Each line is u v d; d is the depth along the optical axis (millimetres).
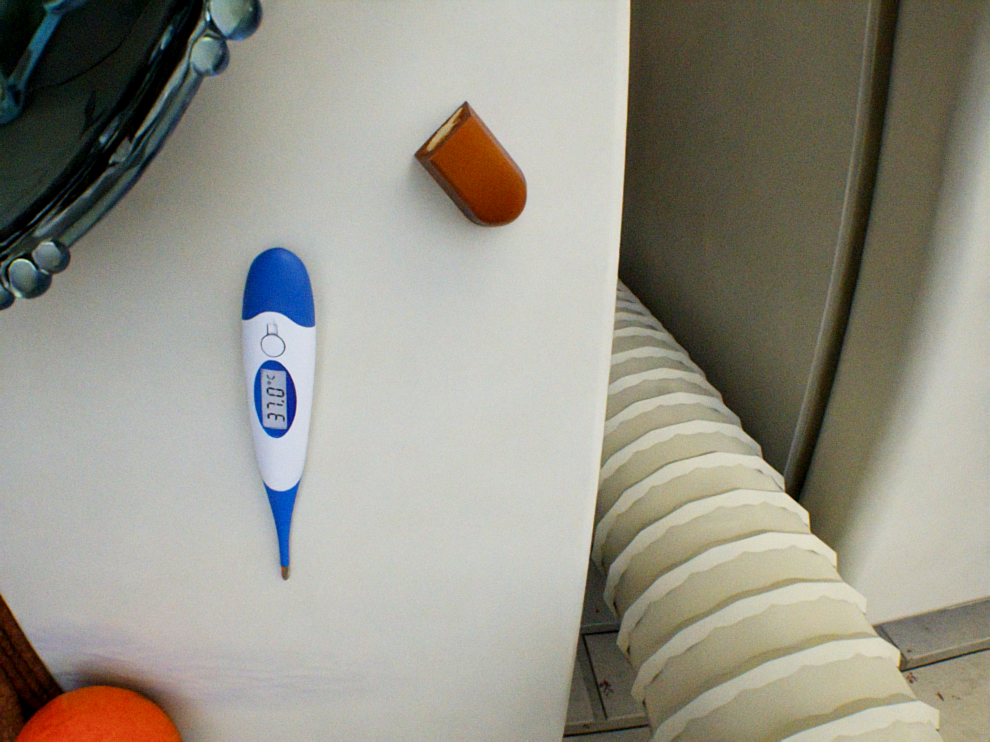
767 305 286
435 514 193
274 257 139
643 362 304
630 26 444
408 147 141
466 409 175
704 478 223
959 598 242
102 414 170
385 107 136
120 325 157
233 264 152
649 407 270
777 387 281
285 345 148
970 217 156
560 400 176
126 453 176
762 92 266
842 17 196
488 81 135
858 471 217
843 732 129
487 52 132
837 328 239
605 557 246
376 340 164
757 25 260
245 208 145
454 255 154
